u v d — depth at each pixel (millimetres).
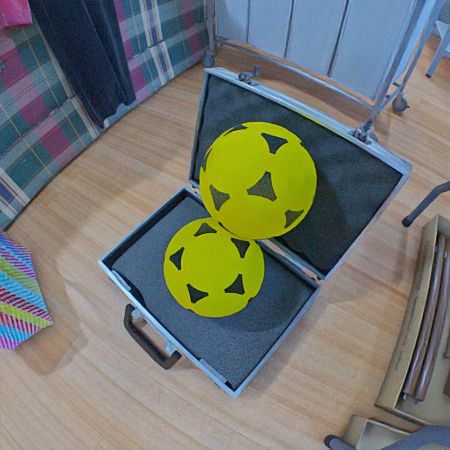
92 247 714
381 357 556
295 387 535
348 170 433
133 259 642
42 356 559
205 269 431
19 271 571
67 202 796
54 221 760
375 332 588
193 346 540
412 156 900
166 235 674
